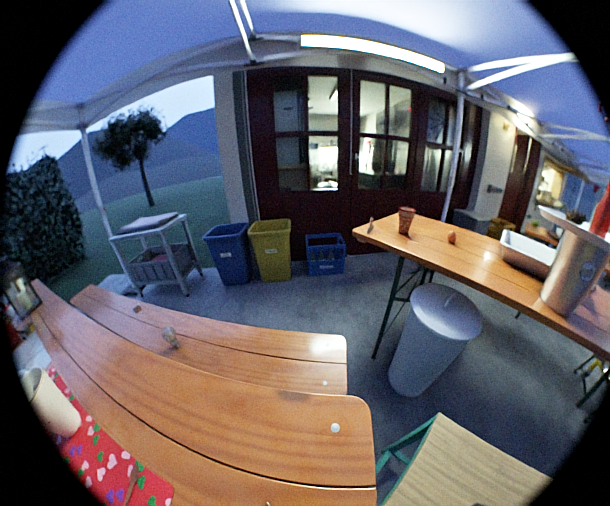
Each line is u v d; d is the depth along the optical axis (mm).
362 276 1833
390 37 874
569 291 236
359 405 222
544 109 942
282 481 137
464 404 676
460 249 647
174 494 92
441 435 263
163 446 141
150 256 1669
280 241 1562
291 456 164
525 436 382
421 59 886
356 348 1110
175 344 580
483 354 906
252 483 130
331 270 1850
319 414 214
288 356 602
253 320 1342
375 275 1840
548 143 1329
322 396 237
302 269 1985
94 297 787
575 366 497
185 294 1548
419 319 588
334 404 226
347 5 640
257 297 1584
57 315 279
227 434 180
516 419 483
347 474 142
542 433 336
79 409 120
